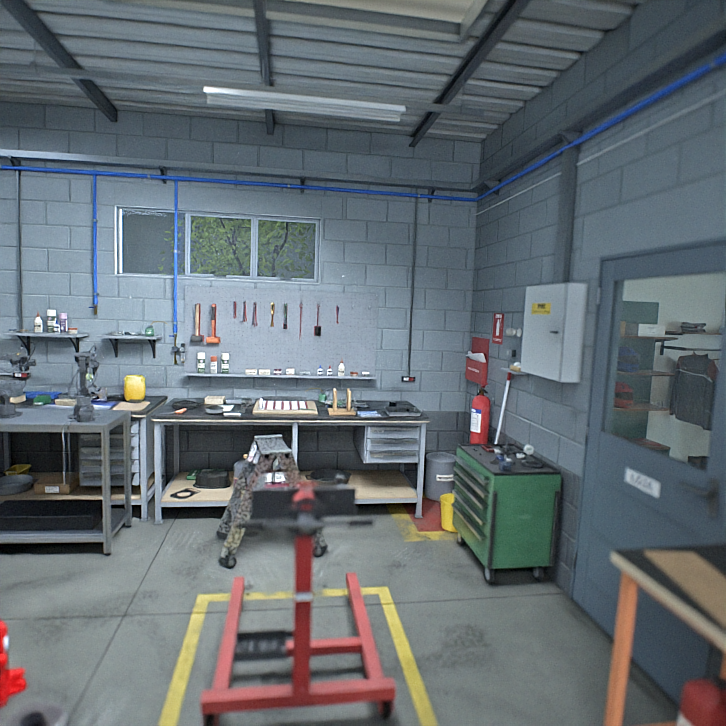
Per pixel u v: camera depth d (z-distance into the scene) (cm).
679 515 219.4
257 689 198.9
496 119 404.9
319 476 445.9
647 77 228.6
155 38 298.4
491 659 244.6
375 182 440.5
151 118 417.9
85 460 376.4
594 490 281.3
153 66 334.9
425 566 334.7
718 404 200.7
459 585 312.3
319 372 452.1
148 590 292.5
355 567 330.0
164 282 433.9
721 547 180.0
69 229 417.8
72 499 377.5
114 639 247.6
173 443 449.3
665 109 232.9
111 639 247.9
